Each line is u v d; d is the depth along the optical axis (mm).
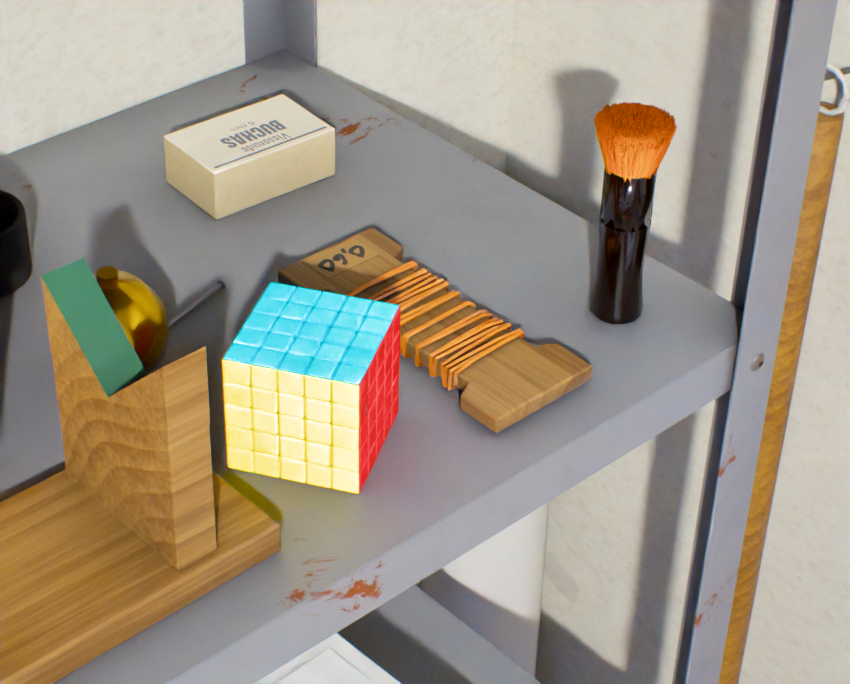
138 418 710
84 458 764
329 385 772
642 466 1388
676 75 1197
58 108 1051
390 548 777
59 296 724
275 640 750
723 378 911
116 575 737
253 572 764
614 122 854
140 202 994
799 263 1140
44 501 772
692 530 1373
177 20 1082
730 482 961
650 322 916
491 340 880
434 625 1253
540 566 1457
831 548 1267
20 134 1041
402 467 821
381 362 798
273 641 749
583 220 991
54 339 738
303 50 1131
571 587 1523
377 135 1059
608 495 1434
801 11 794
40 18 1013
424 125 1281
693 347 900
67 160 1028
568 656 1568
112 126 1060
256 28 1121
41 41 1021
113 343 730
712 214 1224
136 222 978
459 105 1297
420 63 1248
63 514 766
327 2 1160
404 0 1208
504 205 1001
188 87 1100
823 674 1326
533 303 927
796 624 1326
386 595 791
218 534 758
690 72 1187
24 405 849
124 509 755
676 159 1228
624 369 884
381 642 1238
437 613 1262
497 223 986
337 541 780
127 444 727
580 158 1301
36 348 885
